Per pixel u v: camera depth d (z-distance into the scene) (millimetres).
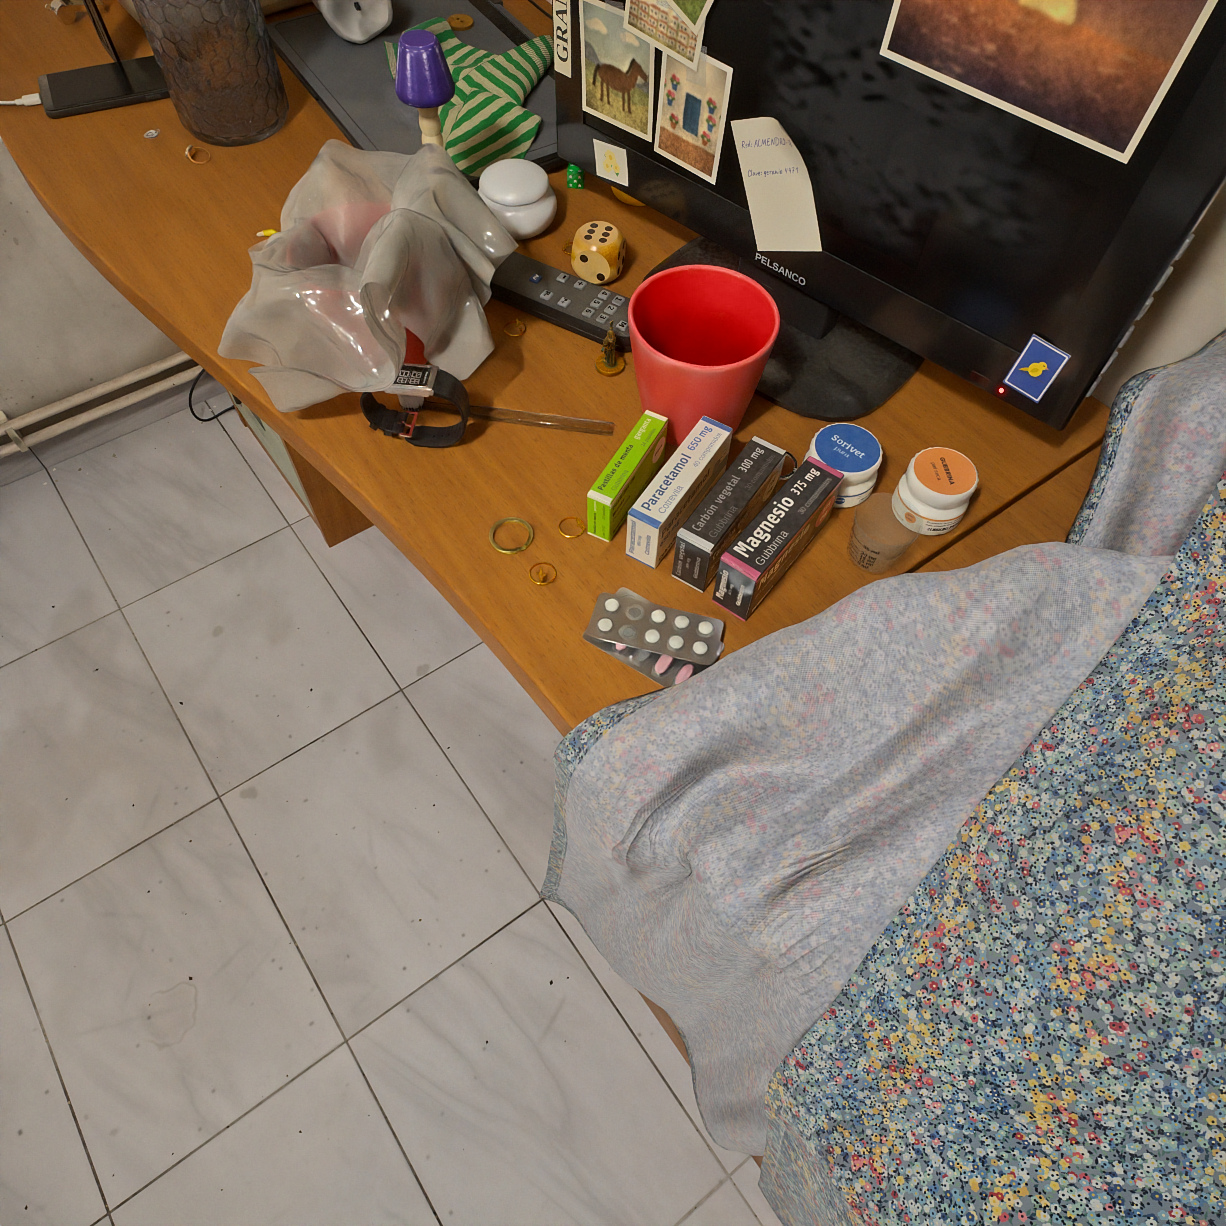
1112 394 762
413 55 665
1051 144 511
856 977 450
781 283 717
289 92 930
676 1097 1109
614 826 540
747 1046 690
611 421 693
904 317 649
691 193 710
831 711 490
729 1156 1077
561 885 897
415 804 1301
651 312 653
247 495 1600
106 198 827
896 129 564
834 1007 457
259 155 870
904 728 499
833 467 623
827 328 725
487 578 612
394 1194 1050
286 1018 1147
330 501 1462
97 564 1514
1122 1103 388
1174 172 477
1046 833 423
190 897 1225
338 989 1166
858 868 474
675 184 716
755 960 535
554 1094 1108
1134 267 521
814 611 603
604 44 675
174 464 1635
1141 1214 384
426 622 1467
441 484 655
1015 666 463
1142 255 514
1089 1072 394
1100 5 453
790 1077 483
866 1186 453
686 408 629
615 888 748
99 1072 1111
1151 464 535
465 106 844
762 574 558
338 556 1533
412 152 835
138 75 922
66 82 912
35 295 1414
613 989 1173
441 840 1274
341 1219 1036
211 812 1289
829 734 496
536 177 778
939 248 598
